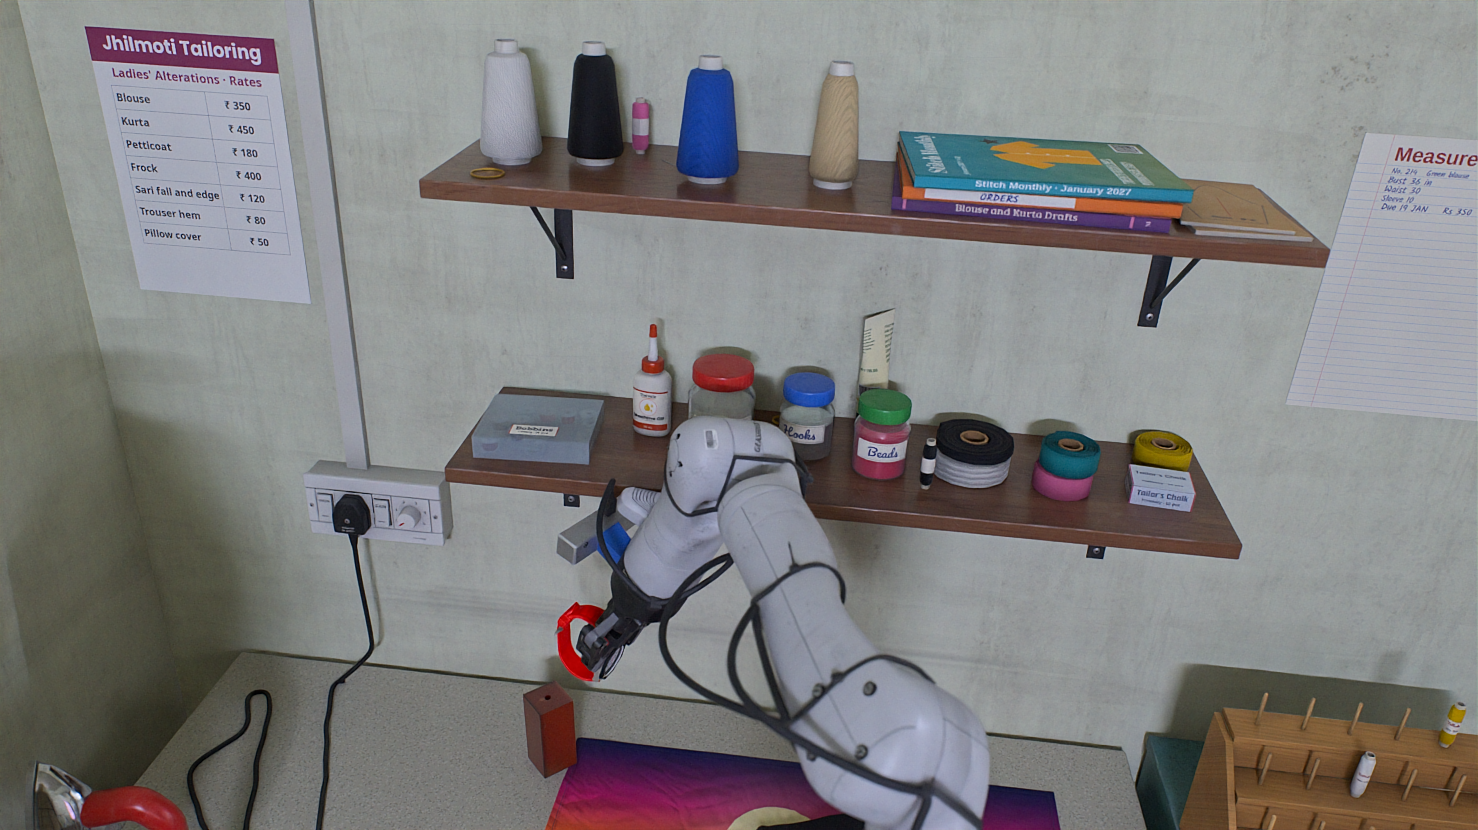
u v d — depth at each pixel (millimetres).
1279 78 1064
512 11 1116
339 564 1456
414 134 1184
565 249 1219
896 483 1144
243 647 1540
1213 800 1180
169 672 1557
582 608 1139
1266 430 1227
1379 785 1160
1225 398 1216
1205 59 1064
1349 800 1138
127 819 1031
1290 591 1315
